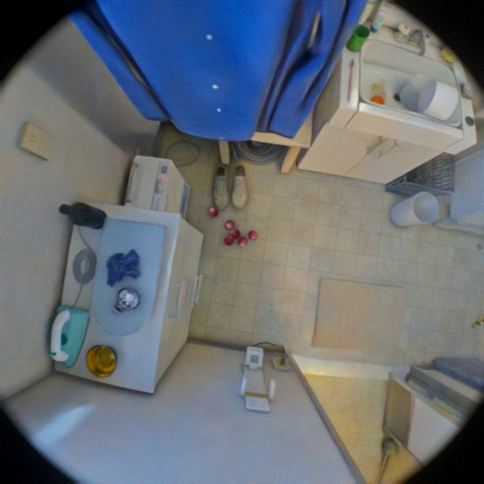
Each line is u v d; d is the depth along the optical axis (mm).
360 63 878
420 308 1602
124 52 469
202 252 1625
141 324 848
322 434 780
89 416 686
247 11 360
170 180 1220
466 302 1605
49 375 850
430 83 818
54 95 700
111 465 519
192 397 919
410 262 1624
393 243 1632
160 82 528
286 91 517
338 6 293
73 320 816
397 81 1003
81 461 500
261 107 582
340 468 616
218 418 810
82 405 730
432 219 1409
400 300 1595
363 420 1550
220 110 637
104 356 870
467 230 1575
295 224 1639
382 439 1538
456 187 1498
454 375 1358
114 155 1143
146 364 877
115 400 803
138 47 428
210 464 593
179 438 677
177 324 1185
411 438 1241
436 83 774
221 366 1253
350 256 1626
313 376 1572
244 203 1621
